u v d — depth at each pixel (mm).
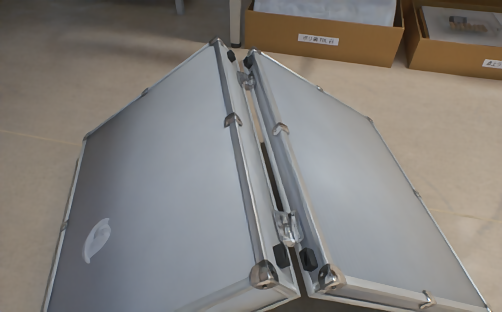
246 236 290
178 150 417
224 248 297
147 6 1108
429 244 448
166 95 512
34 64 868
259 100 468
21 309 454
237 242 292
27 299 463
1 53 904
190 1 1136
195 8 1099
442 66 834
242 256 282
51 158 643
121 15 1062
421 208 520
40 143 671
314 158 408
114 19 1043
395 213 447
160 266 331
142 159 455
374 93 787
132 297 330
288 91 504
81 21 1033
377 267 333
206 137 398
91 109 744
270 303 294
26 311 453
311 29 843
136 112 540
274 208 346
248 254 279
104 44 938
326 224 328
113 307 338
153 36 970
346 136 529
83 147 585
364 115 669
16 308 455
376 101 767
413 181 608
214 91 440
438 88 802
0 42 944
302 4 838
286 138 395
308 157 400
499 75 818
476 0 979
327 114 543
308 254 299
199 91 462
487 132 697
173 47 928
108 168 496
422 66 846
